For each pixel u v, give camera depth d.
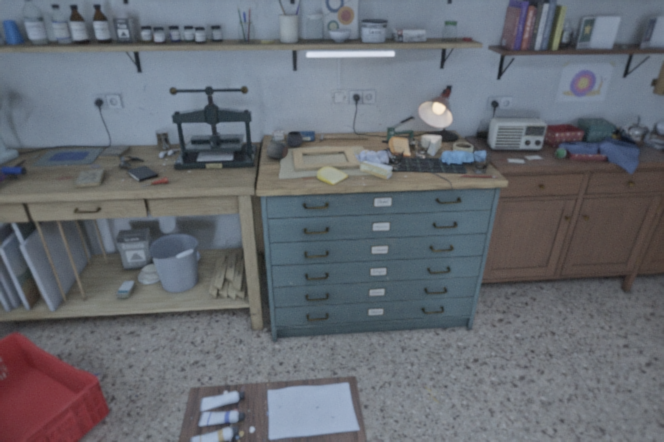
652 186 2.393
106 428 1.920
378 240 2.114
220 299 2.400
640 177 2.359
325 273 2.178
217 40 2.174
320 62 2.371
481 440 1.879
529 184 2.318
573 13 2.368
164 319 2.515
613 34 2.292
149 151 2.397
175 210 2.073
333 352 2.305
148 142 2.494
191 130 2.484
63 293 2.353
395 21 2.307
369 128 2.572
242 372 2.189
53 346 2.333
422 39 2.232
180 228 2.773
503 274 2.593
